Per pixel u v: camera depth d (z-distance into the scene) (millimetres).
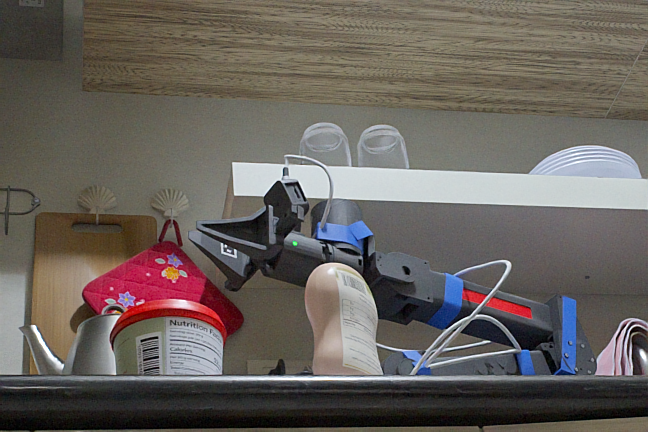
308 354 1873
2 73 2034
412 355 1473
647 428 1222
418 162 2114
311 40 2006
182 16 1932
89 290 1804
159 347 1239
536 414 1214
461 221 1827
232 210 1743
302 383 1159
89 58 1986
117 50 1978
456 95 2156
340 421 1180
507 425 1209
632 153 2226
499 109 2200
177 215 1947
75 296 1825
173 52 1995
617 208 1844
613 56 2118
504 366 1556
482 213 1816
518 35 2049
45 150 1972
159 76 2037
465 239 1867
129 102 2056
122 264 1848
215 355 1270
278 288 1924
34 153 1964
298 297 1923
